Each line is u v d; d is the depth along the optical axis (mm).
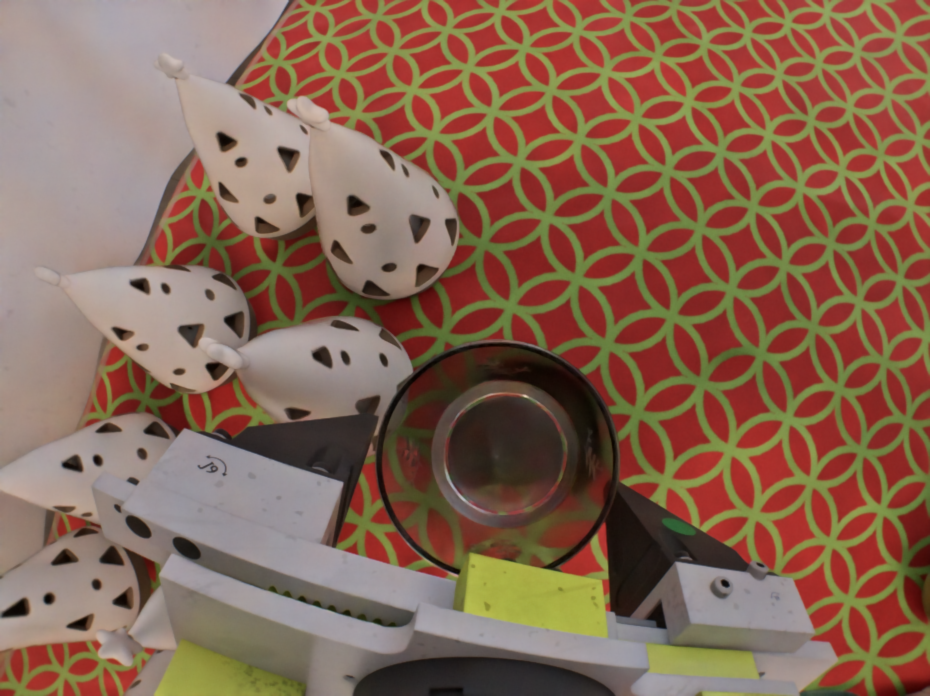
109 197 261
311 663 92
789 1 284
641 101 281
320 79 308
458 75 297
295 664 93
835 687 215
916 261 247
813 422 241
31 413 247
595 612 94
